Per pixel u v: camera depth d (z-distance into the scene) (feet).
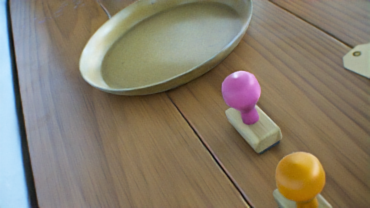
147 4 2.163
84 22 2.456
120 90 1.602
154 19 2.111
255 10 1.880
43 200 1.449
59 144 1.657
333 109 1.288
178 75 1.532
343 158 1.143
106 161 1.485
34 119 1.863
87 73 1.849
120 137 1.555
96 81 1.818
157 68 1.763
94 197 1.374
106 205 1.329
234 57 1.671
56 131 1.731
